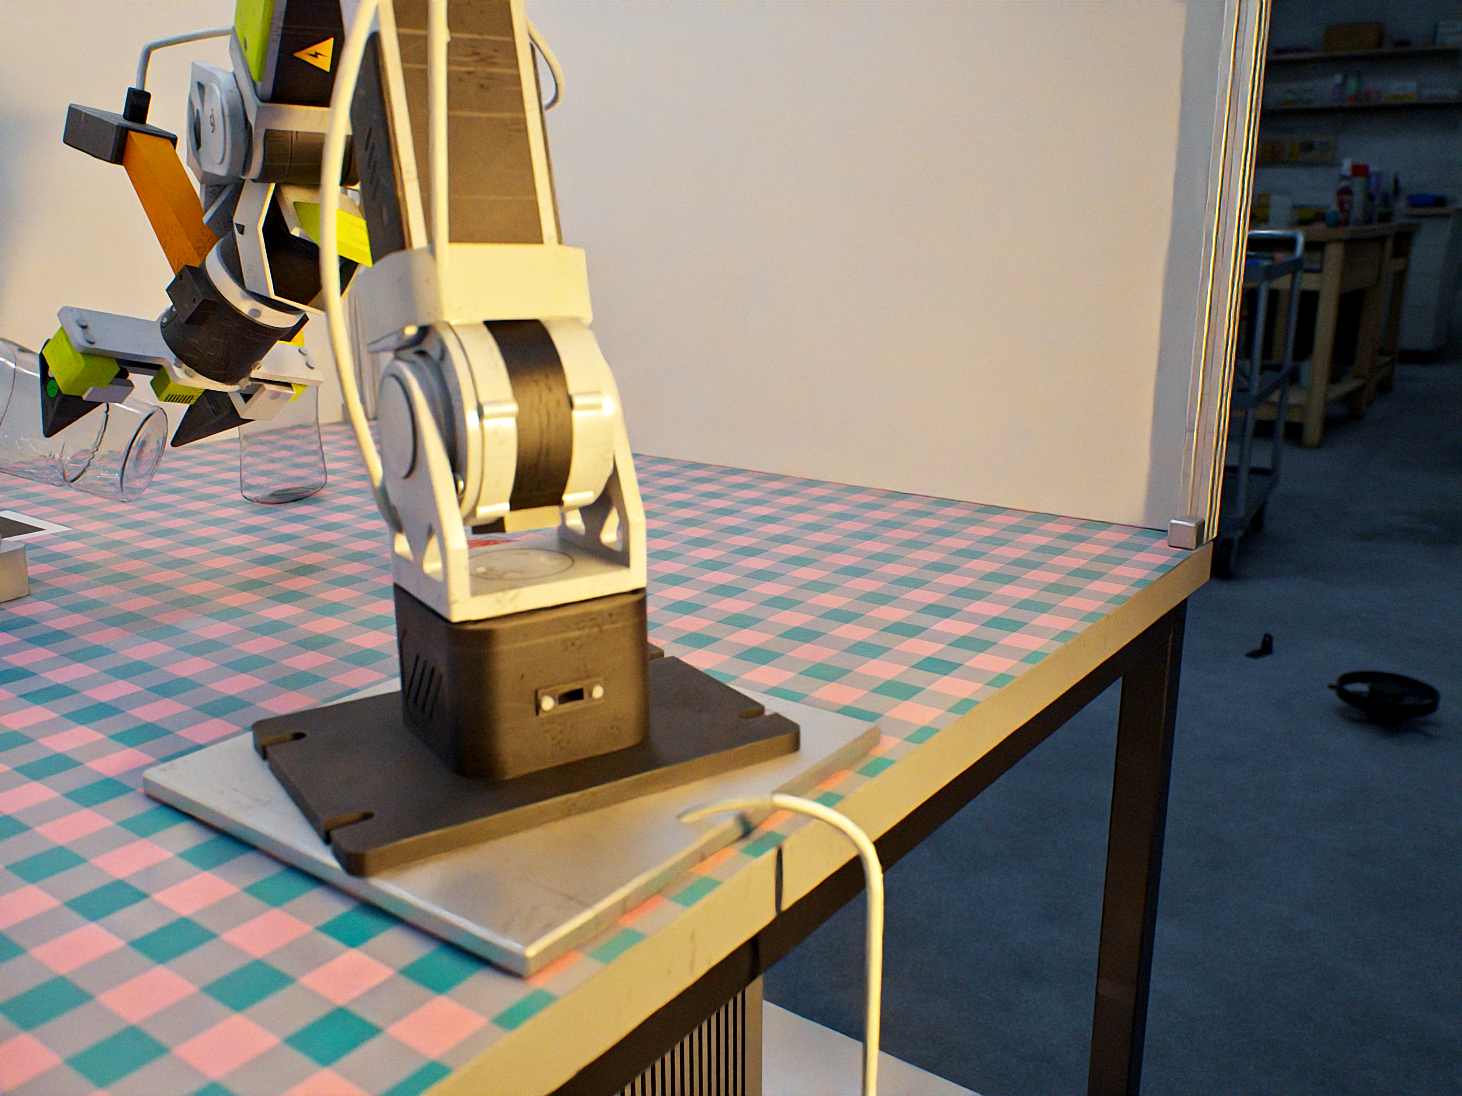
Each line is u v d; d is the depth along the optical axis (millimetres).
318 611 700
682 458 1105
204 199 682
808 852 462
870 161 937
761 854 437
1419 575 3289
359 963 375
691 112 1022
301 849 423
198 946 384
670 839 427
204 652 636
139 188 706
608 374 476
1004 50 860
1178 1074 1410
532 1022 351
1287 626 2897
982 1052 1448
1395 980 1580
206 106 612
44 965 375
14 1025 347
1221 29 777
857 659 624
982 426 929
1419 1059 1434
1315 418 4944
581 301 474
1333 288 4808
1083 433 884
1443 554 3484
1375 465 4661
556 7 1082
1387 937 1672
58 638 657
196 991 362
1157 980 1581
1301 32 8011
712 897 415
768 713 532
